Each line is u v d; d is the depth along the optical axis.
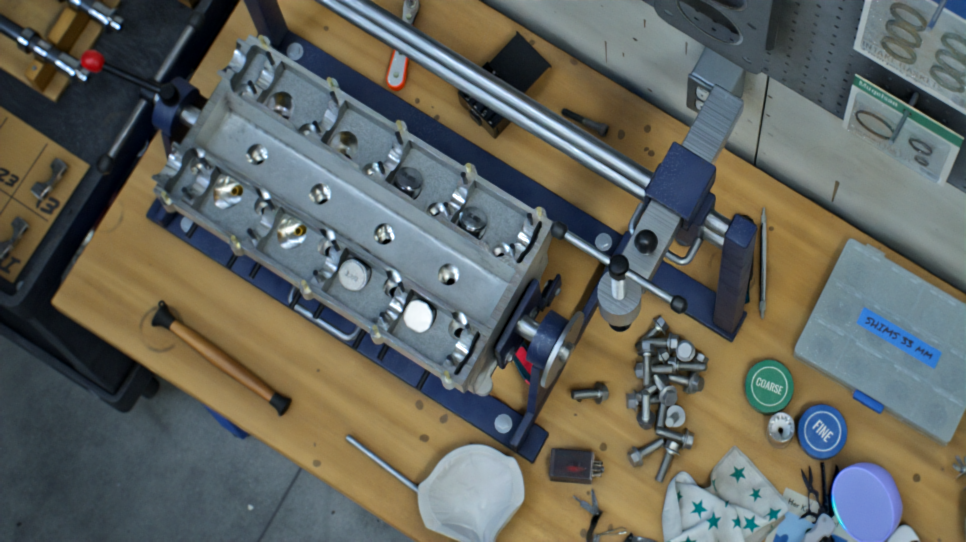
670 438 2.822
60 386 3.773
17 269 3.027
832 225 2.925
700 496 2.786
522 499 2.766
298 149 2.711
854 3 2.283
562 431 2.842
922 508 2.816
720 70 2.666
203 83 2.979
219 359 2.842
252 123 2.725
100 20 3.060
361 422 2.845
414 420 2.846
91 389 3.525
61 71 3.042
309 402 2.852
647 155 2.953
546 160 2.950
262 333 2.878
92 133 3.089
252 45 2.707
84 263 2.905
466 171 2.660
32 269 2.964
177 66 3.081
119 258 2.907
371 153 2.698
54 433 3.750
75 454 3.739
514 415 2.836
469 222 2.653
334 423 2.844
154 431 3.751
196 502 3.716
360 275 2.635
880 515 2.749
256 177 2.707
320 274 2.621
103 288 2.895
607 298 2.419
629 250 2.447
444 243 2.682
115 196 3.599
